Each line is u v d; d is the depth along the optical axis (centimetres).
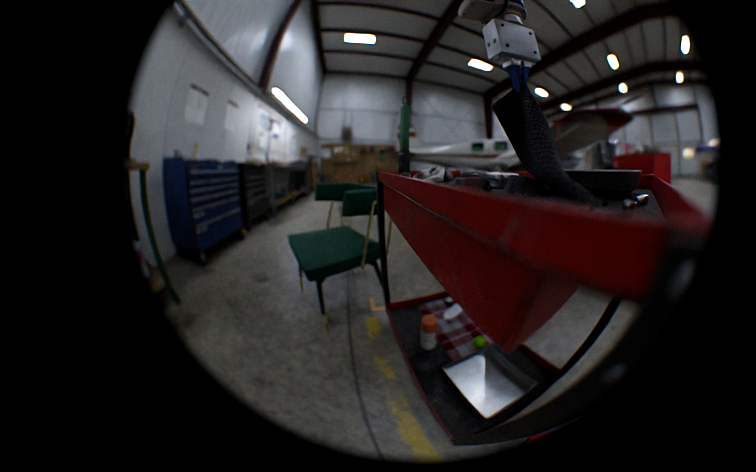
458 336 52.0
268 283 78.1
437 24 584.0
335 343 49.6
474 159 635.8
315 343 45.1
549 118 1532.4
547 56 669.5
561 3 325.0
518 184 25.6
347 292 96.9
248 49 167.6
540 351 36.2
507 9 19.7
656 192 8.8
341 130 891.8
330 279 108.6
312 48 548.6
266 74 245.8
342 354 43.5
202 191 67.7
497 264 11.3
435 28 608.6
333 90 870.1
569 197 16.2
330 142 868.2
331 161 865.4
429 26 600.0
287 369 20.9
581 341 28.1
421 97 1060.1
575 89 938.9
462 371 31.7
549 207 7.1
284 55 330.1
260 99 236.0
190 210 48.1
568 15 367.3
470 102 1195.1
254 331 31.7
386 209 58.5
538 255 7.2
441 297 83.1
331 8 431.9
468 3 19.8
